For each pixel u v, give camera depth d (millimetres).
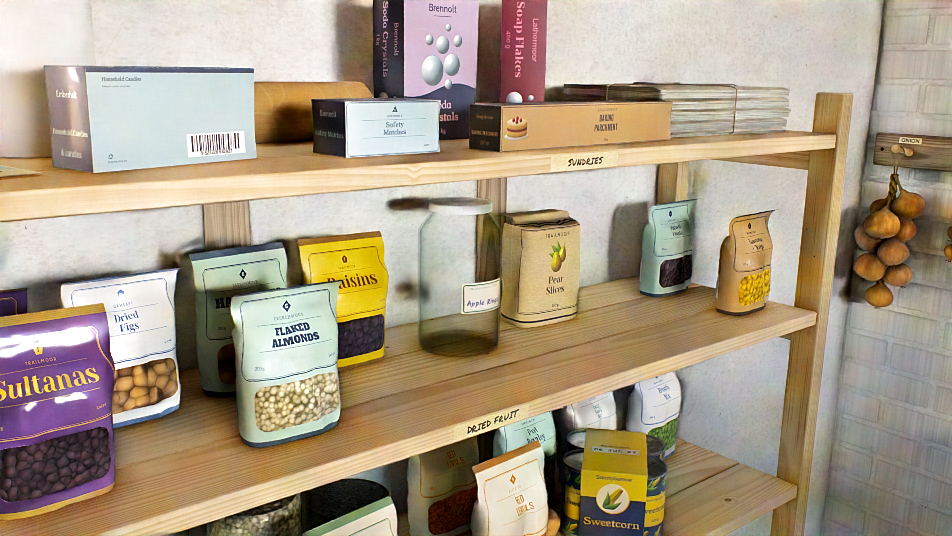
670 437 1553
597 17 1442
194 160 796
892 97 2039
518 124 963
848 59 1975
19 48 796
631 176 1571
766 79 1784
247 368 848
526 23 1150
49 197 637
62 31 814
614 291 1504
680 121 1215
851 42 1970
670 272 1465
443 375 1083
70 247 979
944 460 2058
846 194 2084
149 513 741
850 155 2061
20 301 854
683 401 1807
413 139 922
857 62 2003
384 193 1236
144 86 745
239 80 822
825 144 1320
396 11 1027
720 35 1660
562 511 1305
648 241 1456
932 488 2088
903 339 2096
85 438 749
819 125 1357
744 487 1457
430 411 970
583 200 1502
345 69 1160
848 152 2053
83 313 759
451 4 1065
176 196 697
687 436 1841
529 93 1169
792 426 1463
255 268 1017
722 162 1740
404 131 913
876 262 1988
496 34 1312
